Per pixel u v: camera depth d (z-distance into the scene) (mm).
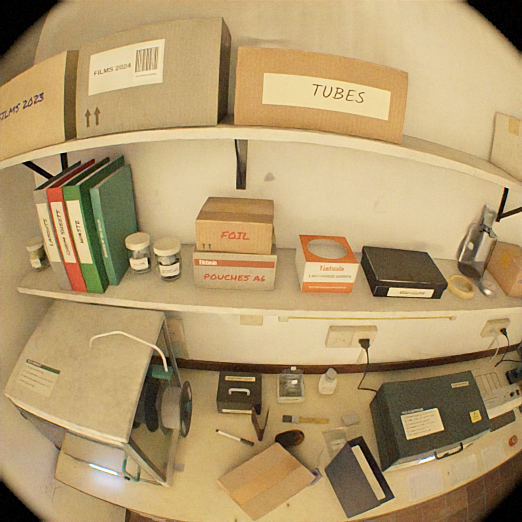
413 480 700
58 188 471
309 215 769
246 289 666
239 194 738
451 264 807
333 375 999
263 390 1056
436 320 991
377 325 995
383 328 1004
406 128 623
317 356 1083
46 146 422
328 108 421
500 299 666
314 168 698
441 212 748
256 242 600
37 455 560
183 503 651
